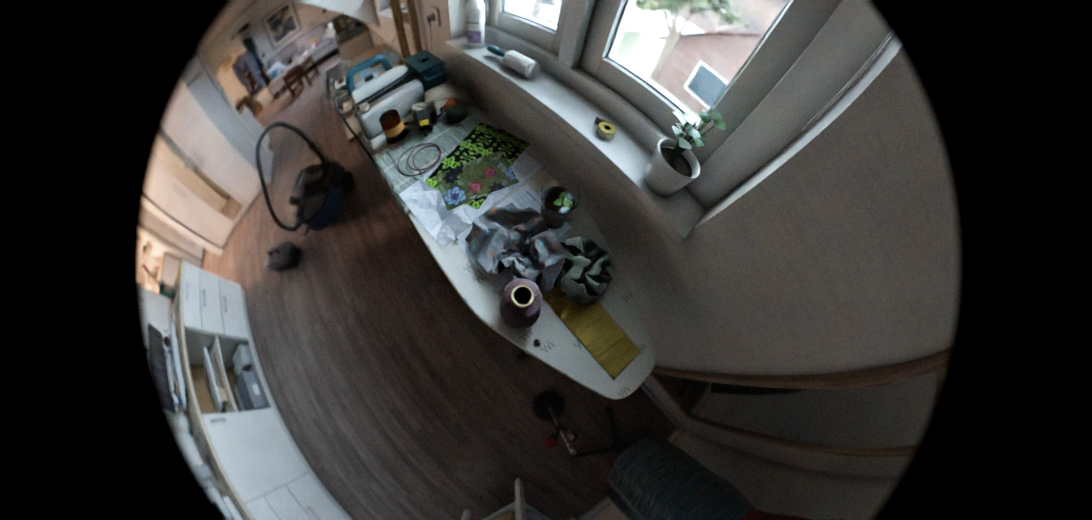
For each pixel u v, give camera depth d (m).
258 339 0.912
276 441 0.551
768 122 0.230
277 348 0.963
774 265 0.295
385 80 0.536
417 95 0.628
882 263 0.095
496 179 0.601
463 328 1.313
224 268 0.909
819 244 0.200
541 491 1.048
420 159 0.595
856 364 0.155
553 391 1.274
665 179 0.389
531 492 1.038
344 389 1.041
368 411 1.036
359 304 1.236
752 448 0.605
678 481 0.533
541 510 0.993
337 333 1.145
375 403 1.066
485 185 0.591
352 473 0.830
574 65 0.470
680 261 0.505
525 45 0.504
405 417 1.081
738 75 0.236
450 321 1.313
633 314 0.547
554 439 0.835
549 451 1.150
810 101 0.144
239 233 1.078
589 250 0.555
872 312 0.121
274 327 1.003
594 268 0.504
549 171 0.717
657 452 0.758
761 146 0.267
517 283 0.376
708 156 0.397
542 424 1.202
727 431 0.686
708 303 0.497
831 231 0.173
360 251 1.337
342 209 1.399
